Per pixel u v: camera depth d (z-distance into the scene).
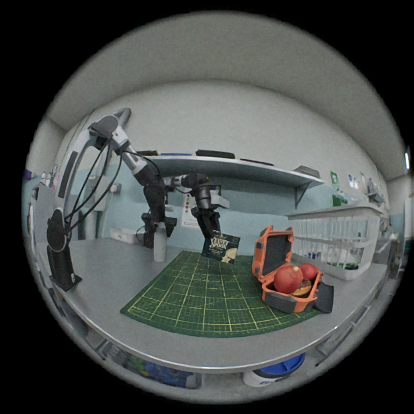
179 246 0.805
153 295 0.220
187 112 0.935
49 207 0.260
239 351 0.092
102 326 0.060
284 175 0.694
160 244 0.468
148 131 0.897
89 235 0.642
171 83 1.006
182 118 0.923
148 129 0.900
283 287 0.203
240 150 0.904
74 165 0.125
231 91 1.003
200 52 0.568
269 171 0.678
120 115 0.847
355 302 0.091
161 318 0.151
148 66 0.626
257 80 0.962
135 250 0.532
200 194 0.416
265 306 0.216
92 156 0.849
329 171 0.944
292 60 0.443
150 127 0.903
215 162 0.650
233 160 0.636
